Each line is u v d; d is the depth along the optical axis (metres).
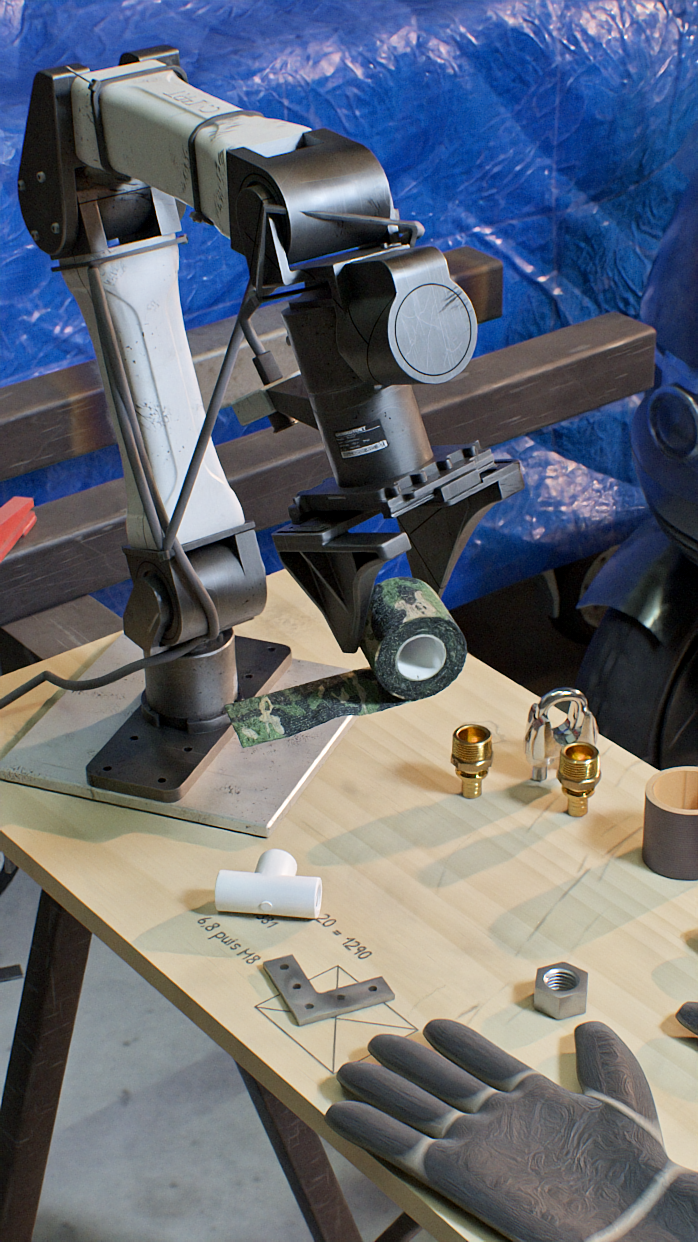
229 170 1.320
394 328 1.246
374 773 1.608
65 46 2.732
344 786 1.595
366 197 1.306
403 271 1.247
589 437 3.198
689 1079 1.335
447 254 2.321
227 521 1.557
